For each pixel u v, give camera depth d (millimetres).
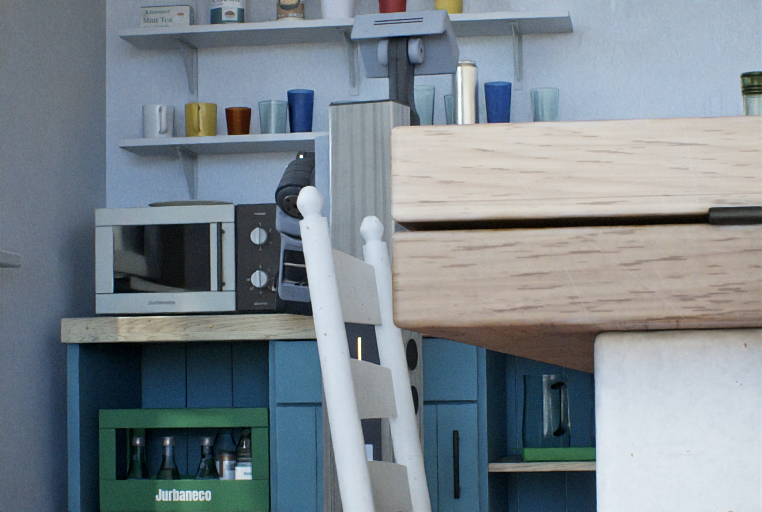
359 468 2005
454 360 4290
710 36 4824
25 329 4360
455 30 4826
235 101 4994
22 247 4354
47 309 4521
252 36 4866
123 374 4803
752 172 540
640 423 594
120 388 4773
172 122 4873
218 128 4996
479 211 551
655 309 541
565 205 547
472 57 4910
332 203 3651
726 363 592
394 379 2357
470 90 4713
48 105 4563
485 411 4292
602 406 597
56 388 4572
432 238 552
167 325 4381
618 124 547
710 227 541
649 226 544
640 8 4855
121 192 5023
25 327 4360
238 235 4538
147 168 5017
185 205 4669
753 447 589
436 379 4293
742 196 540
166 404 4950
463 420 4278
